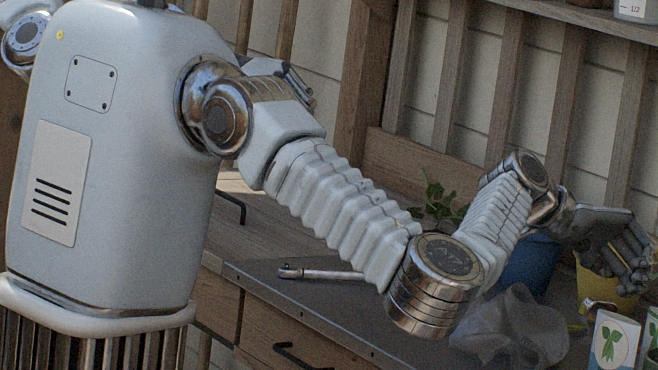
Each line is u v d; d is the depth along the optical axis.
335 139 3.329
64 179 2.107
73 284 2.102
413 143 3.178
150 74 2.047
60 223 2.110
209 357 3.739
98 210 2.073
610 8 2.735
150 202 2.082
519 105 3.007
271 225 2.846
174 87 2.060
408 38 3.197
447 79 3.102
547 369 2.272
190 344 3.968
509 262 2.625
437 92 3.198
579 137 2.881
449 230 2.975
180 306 2.175
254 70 2.459
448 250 1.921
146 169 2.067
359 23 3.258
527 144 2.991
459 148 3.146
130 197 2.065
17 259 2.177
